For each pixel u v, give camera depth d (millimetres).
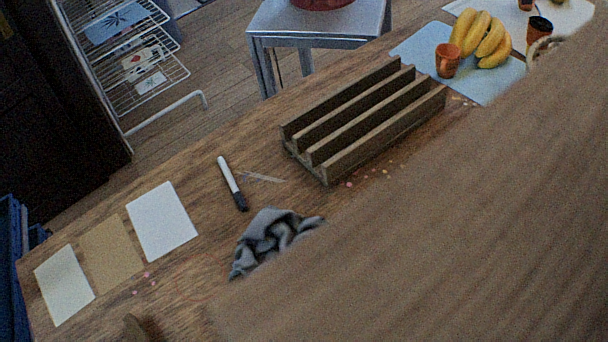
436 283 100
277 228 682
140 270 714
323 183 769
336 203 747
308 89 937
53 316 671
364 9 1145
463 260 102
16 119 1489
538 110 129
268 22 1165
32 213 1772
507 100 133
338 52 2308
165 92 2317
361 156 765
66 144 1702
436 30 1015
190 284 687
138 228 770
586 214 103
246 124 897
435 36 999
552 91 133
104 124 1808
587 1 1059
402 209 114
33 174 1680
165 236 751
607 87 131
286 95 935
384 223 112
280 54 2368
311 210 745
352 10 1148
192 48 2550
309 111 812
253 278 108
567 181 110
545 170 114
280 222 691
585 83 134
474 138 125
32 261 754
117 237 764
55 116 1594
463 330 91
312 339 96
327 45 1128
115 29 1806
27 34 1346
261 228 677
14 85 1397
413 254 105
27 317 1028
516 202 109
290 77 2229
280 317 100
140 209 797
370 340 94
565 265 95
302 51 1648
